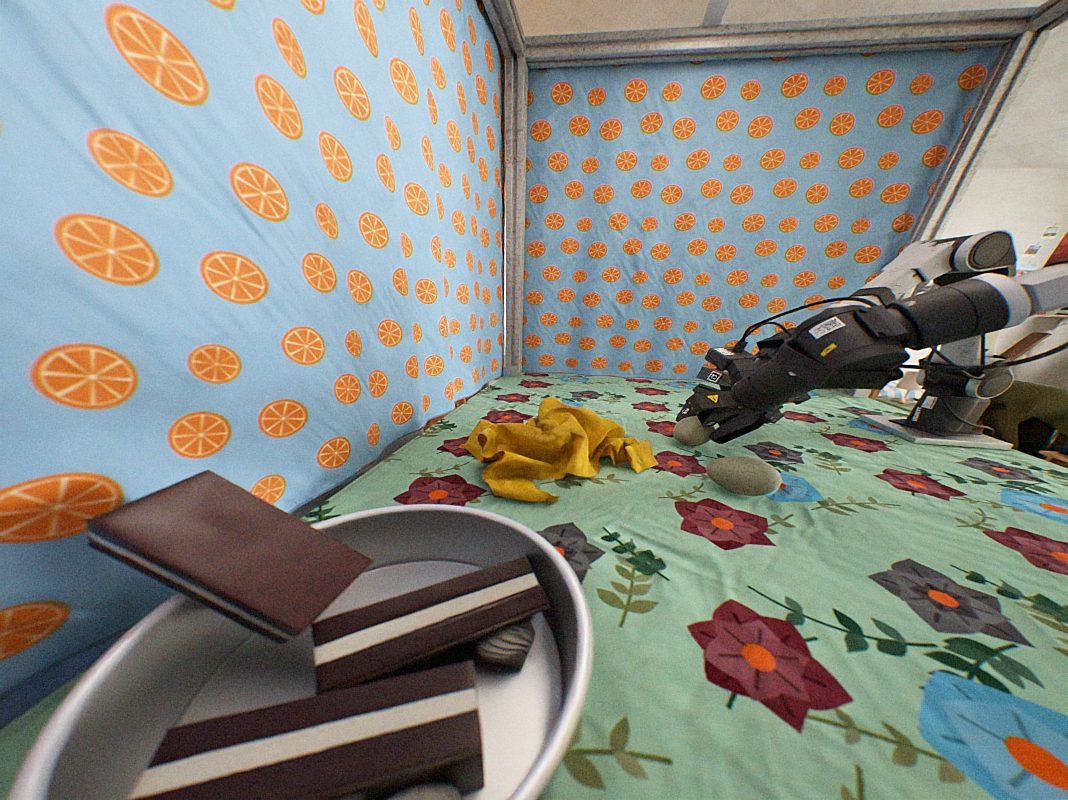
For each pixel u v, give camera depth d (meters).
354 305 0.414
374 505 0.378
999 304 0.253
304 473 0.370
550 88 0.786
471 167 0.672
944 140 0.740
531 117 0.817
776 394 0.376
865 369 0.304
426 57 0.487
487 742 0.178
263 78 0.271
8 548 0.180
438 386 0.648
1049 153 2.225
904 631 0.249
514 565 0.229
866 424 0.706
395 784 0.134
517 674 0.211
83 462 0.195
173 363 0.243
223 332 0.273
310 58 0.318
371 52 0.380
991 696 0.208
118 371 0.211
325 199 0.348
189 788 0.127
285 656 0.217
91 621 0.215
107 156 0.199
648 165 0.829
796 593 0.279
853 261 0.867
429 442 0.548
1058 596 0.285
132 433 0.219
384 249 0.448
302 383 0.346
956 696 0.208
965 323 0.265
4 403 0.167
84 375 0.194
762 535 0.349
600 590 0.276
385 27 0.404
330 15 0.329
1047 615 0.266
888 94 0.721
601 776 0.167
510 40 0.698
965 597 0.281
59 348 0.183
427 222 0.529
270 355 0.313
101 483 0.204
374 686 0.162
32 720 0.182
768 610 0.263
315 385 0.360
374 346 0.464
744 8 1.224
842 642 0.239
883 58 0.700
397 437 0.550
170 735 0.141
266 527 0.200
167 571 0.173
